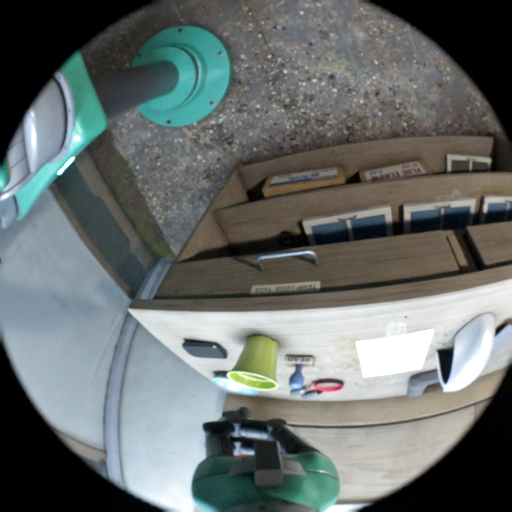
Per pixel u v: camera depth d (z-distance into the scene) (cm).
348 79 78.0
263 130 103.4
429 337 36.2
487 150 66.6
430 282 31.4
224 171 122.4
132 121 108.5
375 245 44.5
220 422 17.1
